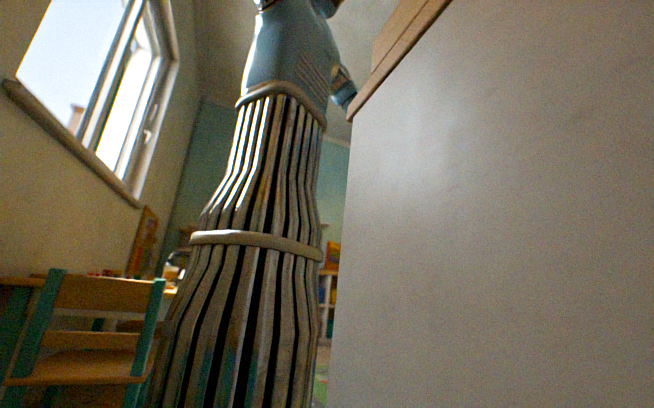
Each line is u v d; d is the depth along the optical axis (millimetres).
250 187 587
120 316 865
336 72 898
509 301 167
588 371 127
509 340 162
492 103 207
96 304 723
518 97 188
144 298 769
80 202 1105
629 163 128
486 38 226
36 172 829
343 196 3721
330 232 3538
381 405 259
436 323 216
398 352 251
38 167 833
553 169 158
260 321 494
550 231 153
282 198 589
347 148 3904
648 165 122
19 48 684
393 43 377
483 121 212
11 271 811
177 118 2331
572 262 141
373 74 420
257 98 696
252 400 461
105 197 1313
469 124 225
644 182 122
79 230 1141
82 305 711
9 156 721
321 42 798
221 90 3130
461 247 208
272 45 697
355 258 367
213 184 3090
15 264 822
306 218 638
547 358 143
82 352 871
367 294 321
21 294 779
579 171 146
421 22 317
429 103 281
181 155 2786
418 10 330
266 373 478
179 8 1804
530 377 149
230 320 481
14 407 625
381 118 376
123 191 1432
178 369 469
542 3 185
